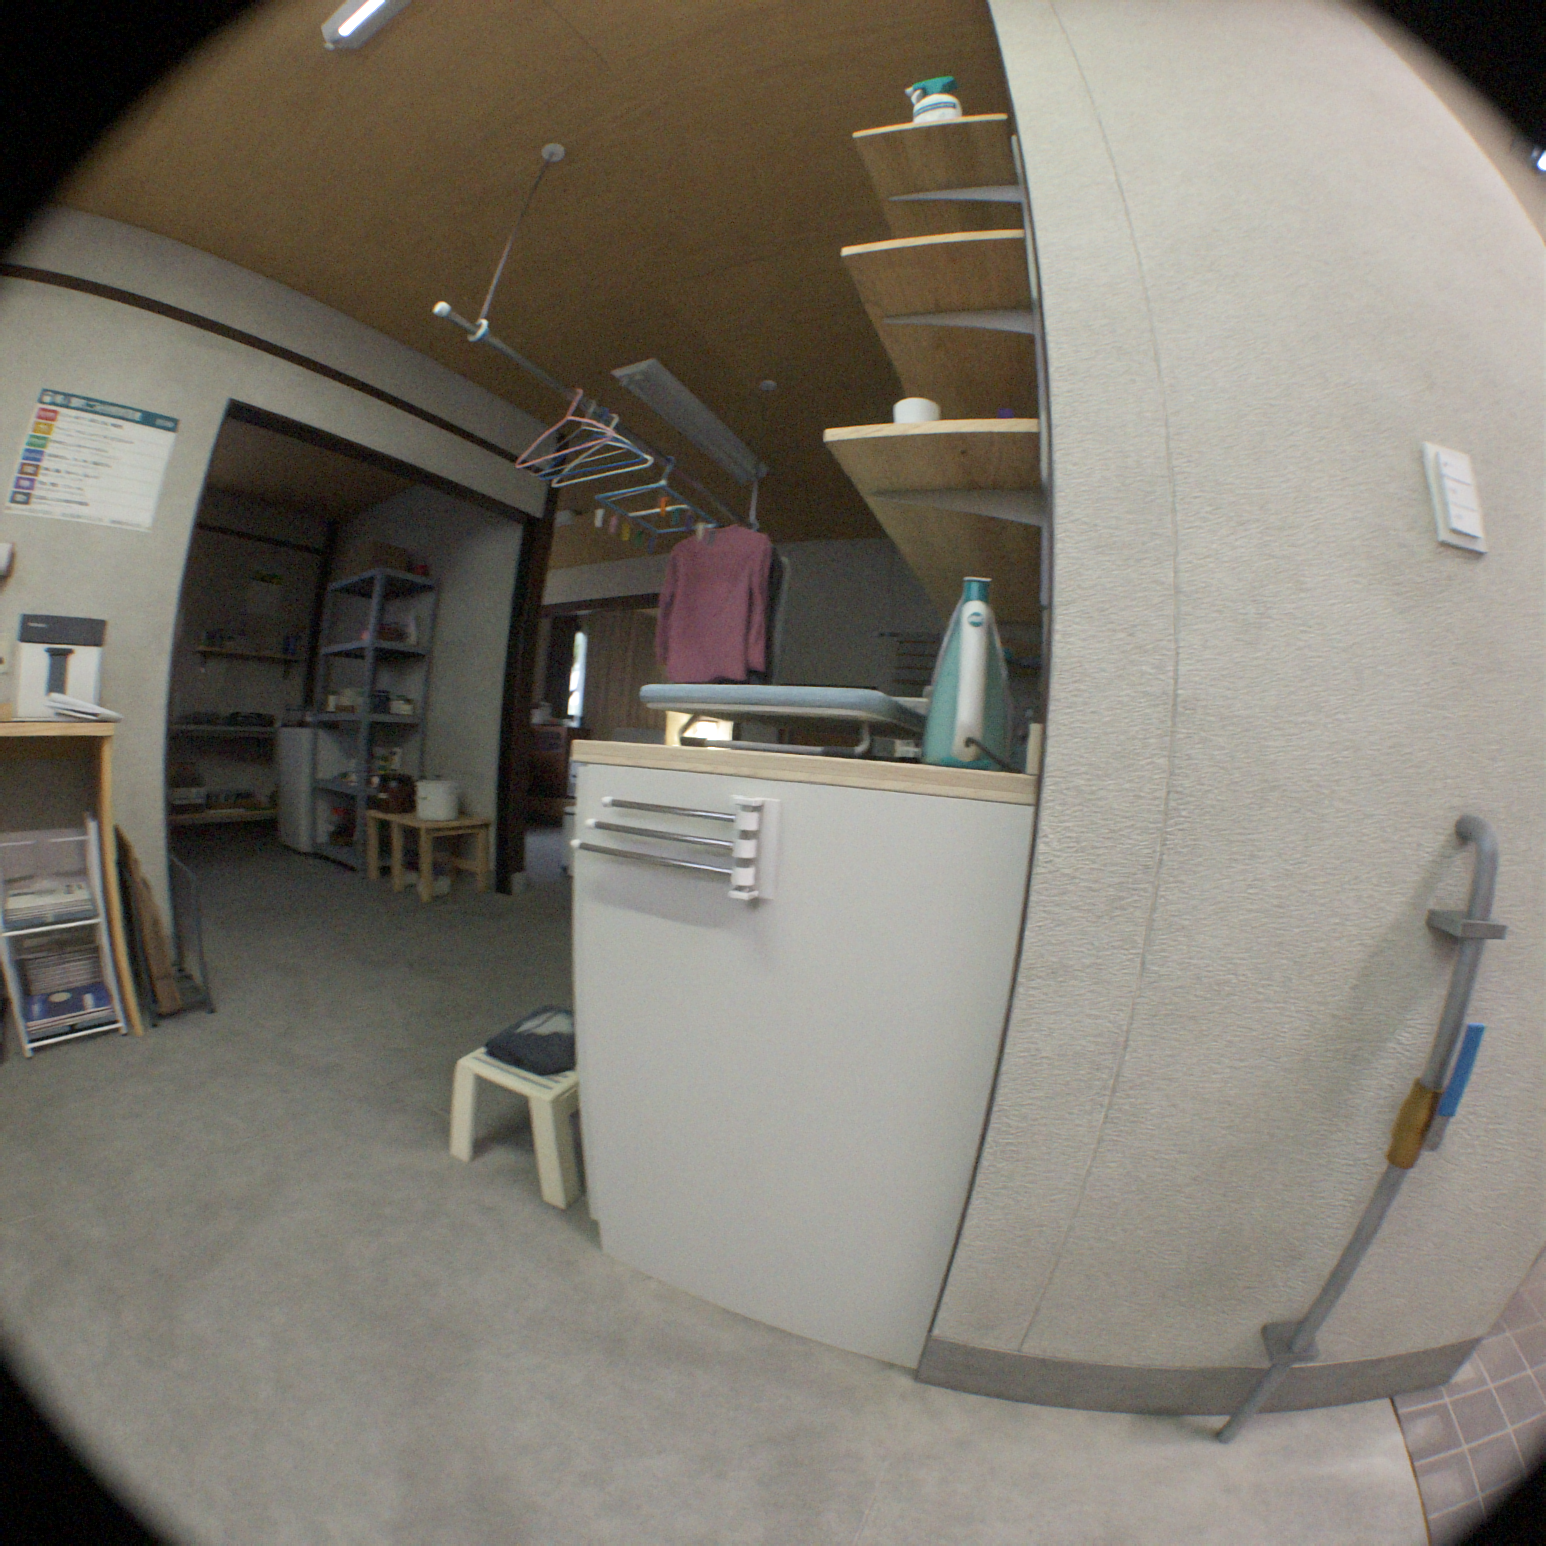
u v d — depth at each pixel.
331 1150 0.869
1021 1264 0.559
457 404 2.167
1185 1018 0.498
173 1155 0.638
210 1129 0.761
